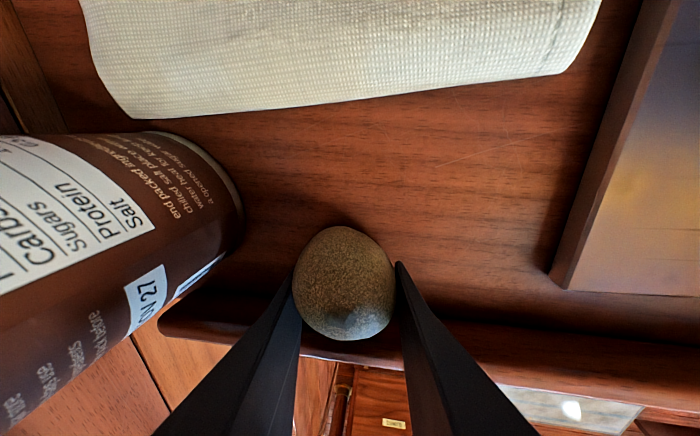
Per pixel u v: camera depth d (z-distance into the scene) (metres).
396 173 0.102
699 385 0.094
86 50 0.099
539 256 0.109
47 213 0.054
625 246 0.089
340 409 1.446
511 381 0.101
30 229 0.050
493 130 0.090
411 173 0.101
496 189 0.099
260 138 0.104
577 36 0.065
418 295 0.081
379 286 0.078
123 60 0.088
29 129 0.106
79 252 0.056
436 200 0.104
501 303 0.122
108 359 0.145
